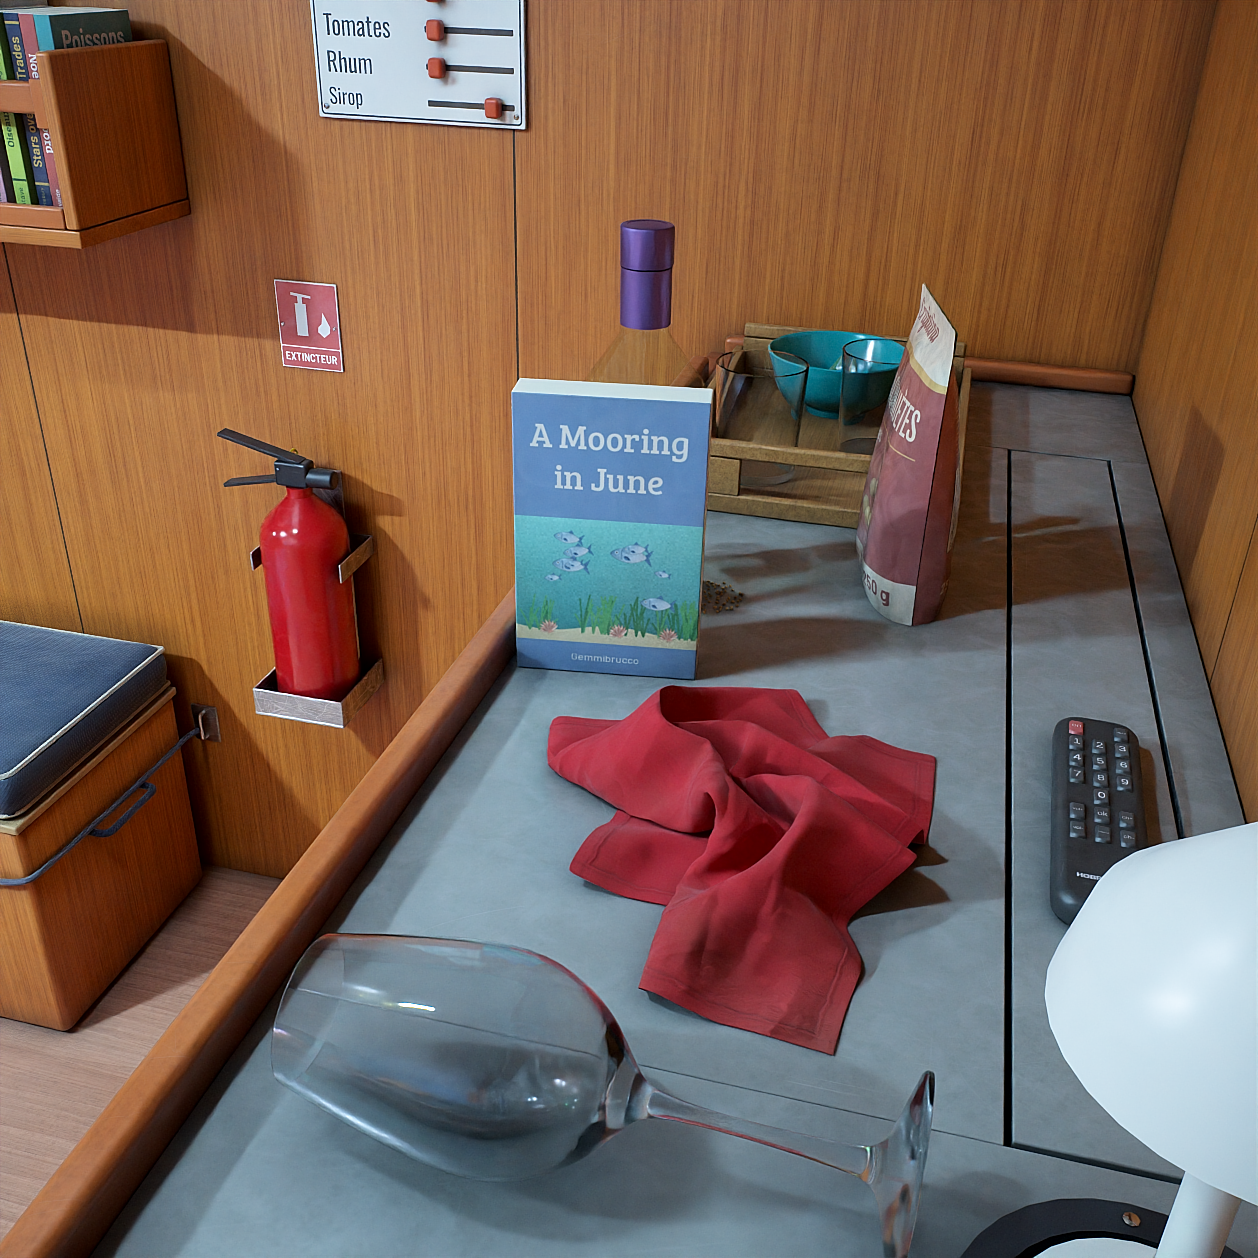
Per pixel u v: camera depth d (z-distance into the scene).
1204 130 1.119
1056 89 1.218
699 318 1.409
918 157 1.277
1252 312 0.836
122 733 1.707
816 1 1.236
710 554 0.950
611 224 1.386
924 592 0.851
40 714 1.607
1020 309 1.319
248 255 1.512
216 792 1.937
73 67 1.277
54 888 1.615
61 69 1.261
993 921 0.599
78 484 1.734
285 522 1.550
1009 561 0.973
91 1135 0.454
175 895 1.899
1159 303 1.227
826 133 1.288
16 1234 0.419
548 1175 0.470
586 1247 0.444
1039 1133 0.492
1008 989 0.574
